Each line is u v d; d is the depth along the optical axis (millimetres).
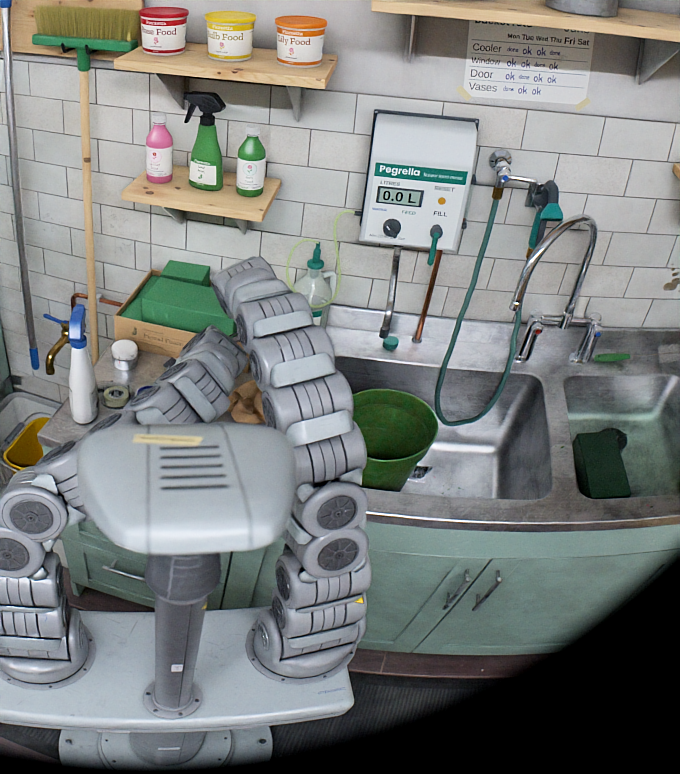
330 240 1536
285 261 1594
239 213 1384
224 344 995
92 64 1668
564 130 1250
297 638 604
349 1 1386
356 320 1546
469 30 1296
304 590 613
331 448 677
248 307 856
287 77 1248
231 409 1285
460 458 1336
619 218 1231
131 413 768
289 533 689
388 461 1082
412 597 987
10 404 2060
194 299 1476
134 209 1727
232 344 1032
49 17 1604
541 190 1295
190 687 548
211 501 330
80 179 1765
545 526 811
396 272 1332
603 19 975
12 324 2036
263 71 1278
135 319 1518
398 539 945
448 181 1283
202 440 431
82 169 1657
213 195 1460
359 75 1418
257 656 660
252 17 1344
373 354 1443
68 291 1895
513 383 1294
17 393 2117
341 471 667
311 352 768
